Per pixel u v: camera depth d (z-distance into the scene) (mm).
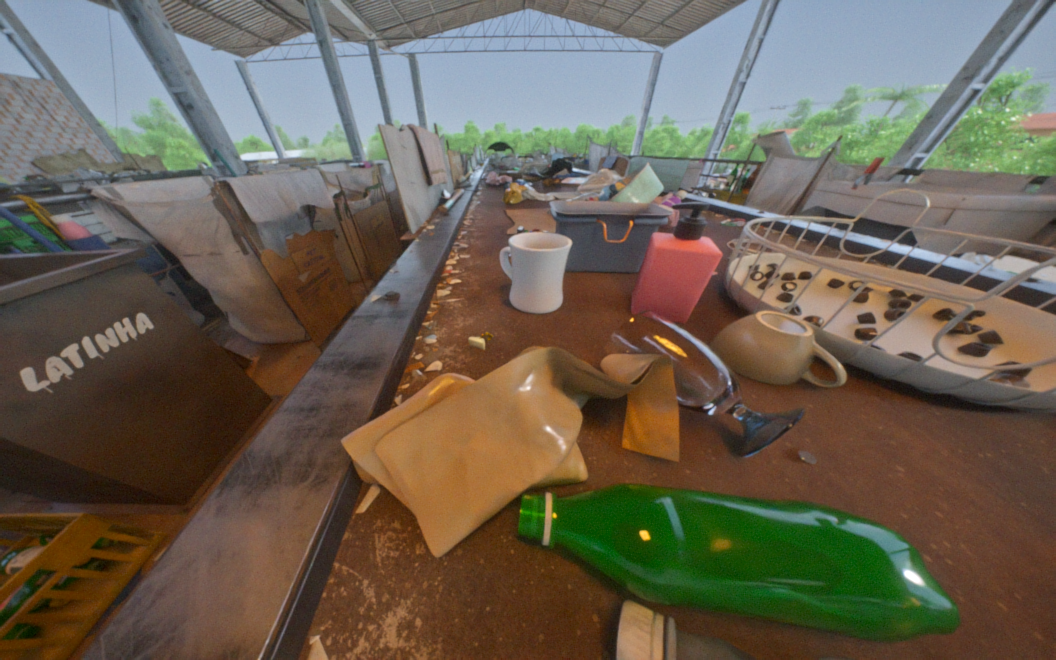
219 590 125
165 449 780
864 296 401
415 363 317
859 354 266
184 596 123
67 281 586
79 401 612
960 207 912
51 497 770
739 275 491
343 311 1715
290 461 184
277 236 1289
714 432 231
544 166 2472
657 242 341
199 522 151
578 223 454
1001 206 910
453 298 456
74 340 609
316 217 1913
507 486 169
